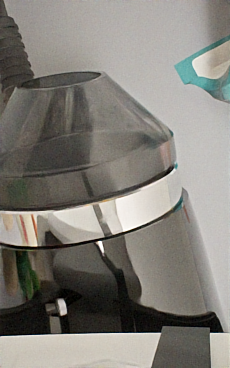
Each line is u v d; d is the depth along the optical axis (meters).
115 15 0.333
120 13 0.334
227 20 0.347
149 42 0.337
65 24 0.328
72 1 0.329
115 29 0.333
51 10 0.326
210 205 0.340
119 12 0.334
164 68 0.338
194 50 0.342
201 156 0.340
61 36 0.327
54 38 0.326
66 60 0.327
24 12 0.323
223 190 0.342
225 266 0.340
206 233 0.339
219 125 0.343
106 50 0.332
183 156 0.338
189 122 0.340
